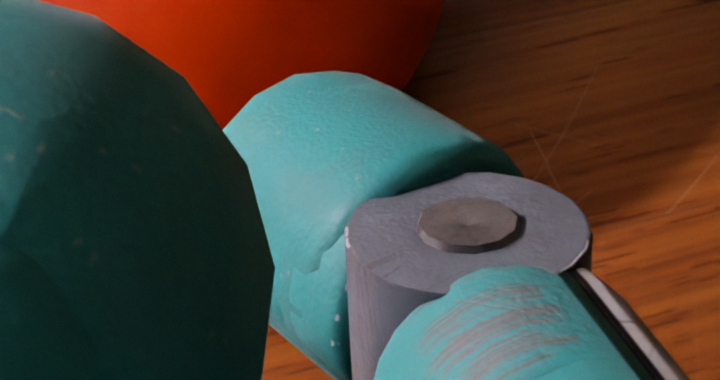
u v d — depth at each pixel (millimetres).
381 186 103
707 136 214
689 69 223
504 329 88
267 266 51
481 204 101
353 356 102
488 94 220
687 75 222
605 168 210
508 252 96
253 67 176
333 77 116
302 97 113
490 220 99
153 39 172
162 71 51
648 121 216
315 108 112
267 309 50
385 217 101
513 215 99
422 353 90
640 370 85
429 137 106
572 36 228
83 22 50
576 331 88
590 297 92
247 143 112
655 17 231
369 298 97
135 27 171
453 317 91
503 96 219
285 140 110
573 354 85
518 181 105
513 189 104
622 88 221
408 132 107
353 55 183
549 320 88
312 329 105
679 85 221
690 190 207
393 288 94
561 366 85
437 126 108
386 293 95
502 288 91
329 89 113
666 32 229
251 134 113
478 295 91
